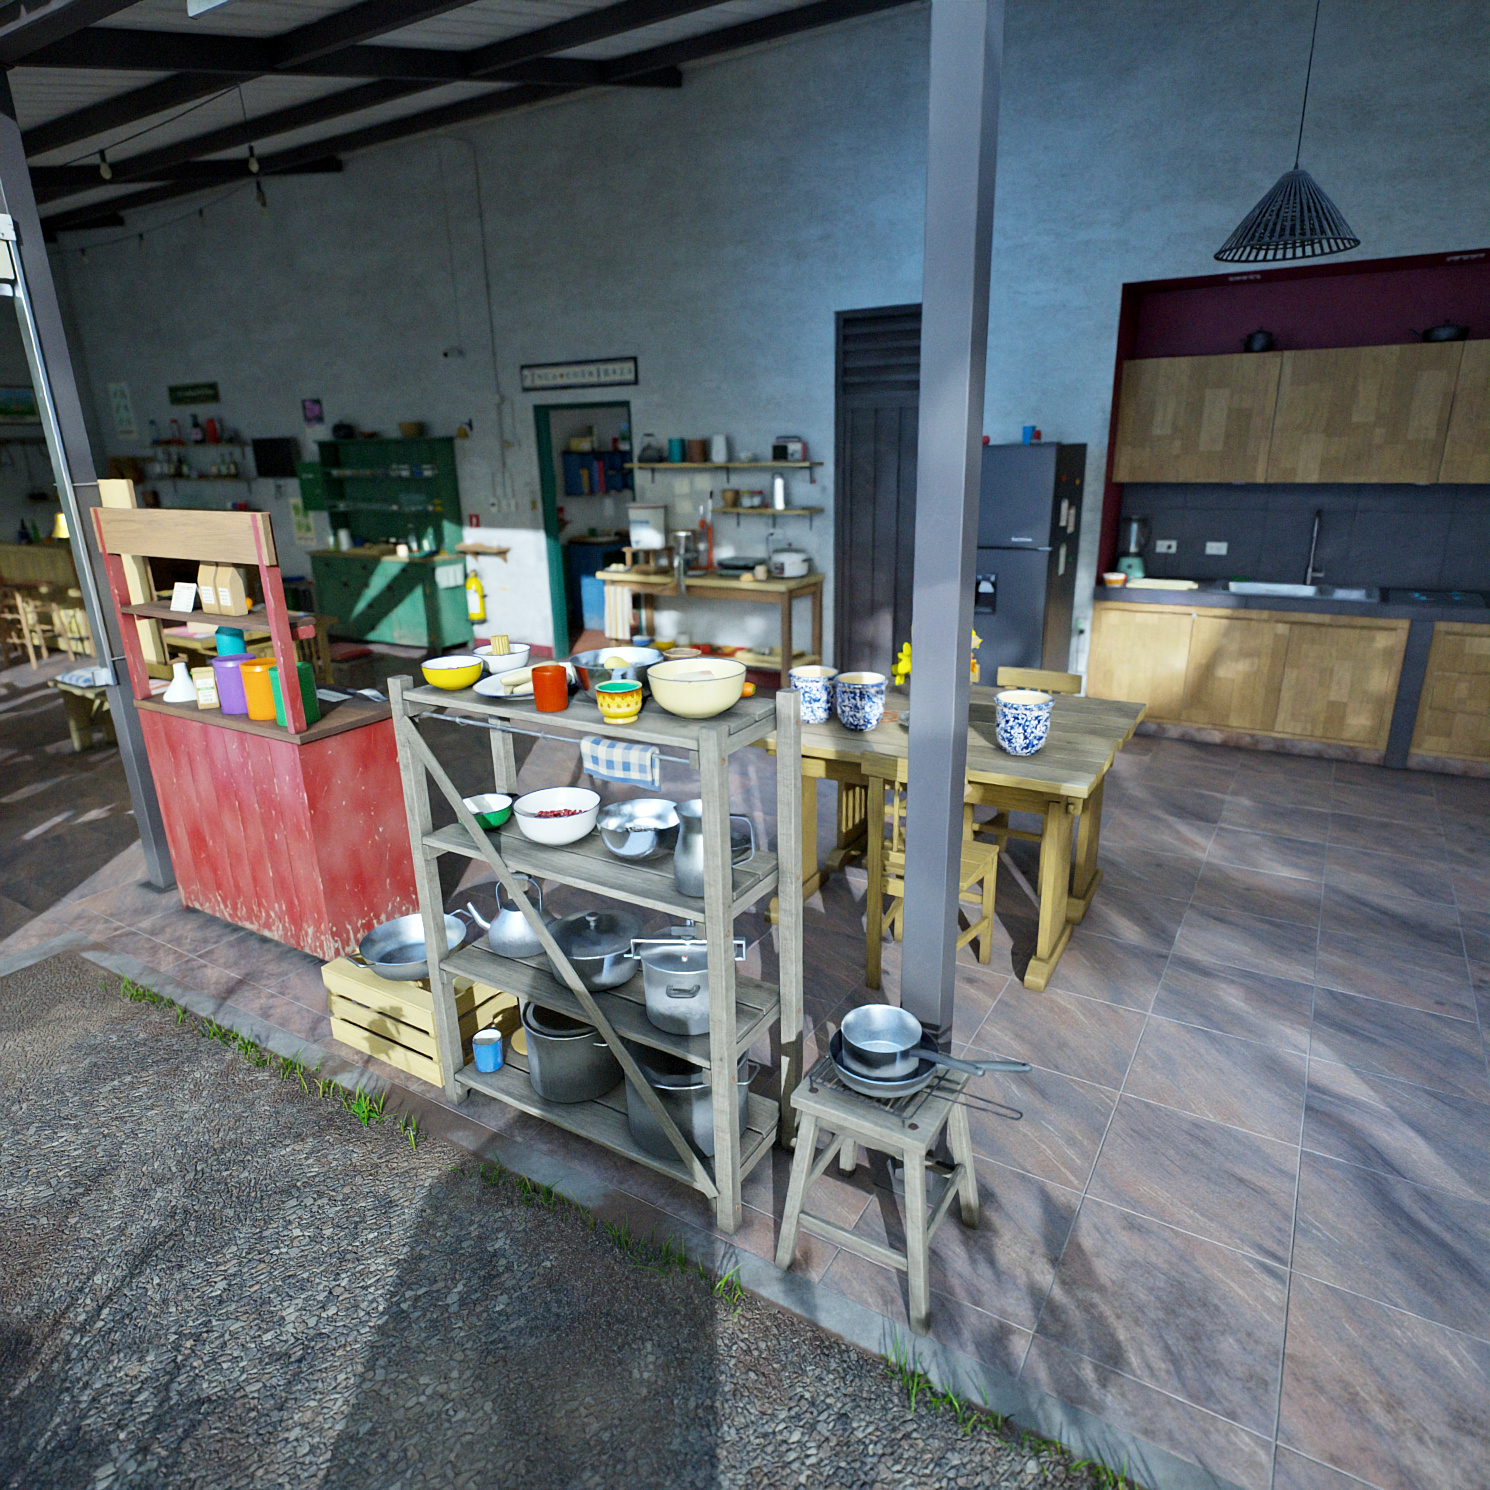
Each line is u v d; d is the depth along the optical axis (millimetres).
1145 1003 3166
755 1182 2445
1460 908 3732
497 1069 2733
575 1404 1892
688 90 6334
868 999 3225
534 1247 2264
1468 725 5046
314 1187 2463
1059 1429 1823
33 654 8445
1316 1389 1887
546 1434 1836
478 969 2566
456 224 7638
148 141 6021
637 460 7139
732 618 7291
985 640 5452
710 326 6719
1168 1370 1932
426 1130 2658
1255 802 4830
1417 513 5366
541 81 5325
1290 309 5421
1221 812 4717
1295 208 3342
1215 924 3657
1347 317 5297
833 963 3450
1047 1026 3056
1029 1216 2319
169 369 10149
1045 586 5218
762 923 3745
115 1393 1936
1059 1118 2646
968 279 1758
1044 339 5617
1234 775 5210
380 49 4477
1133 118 5095
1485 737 5022
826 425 6470
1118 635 5845
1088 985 3275
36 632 9080
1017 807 3319
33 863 4453
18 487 10562
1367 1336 1994
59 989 3401
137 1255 2268
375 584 8634
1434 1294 2086
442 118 6425
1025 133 5378
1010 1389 1901
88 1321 2098
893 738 3437
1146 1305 2076
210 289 9440
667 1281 2164
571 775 5455
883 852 3109
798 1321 2058
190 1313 2112
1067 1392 1893
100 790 5394
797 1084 2478
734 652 7062
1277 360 5237
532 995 2440
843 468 6517
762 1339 2019
